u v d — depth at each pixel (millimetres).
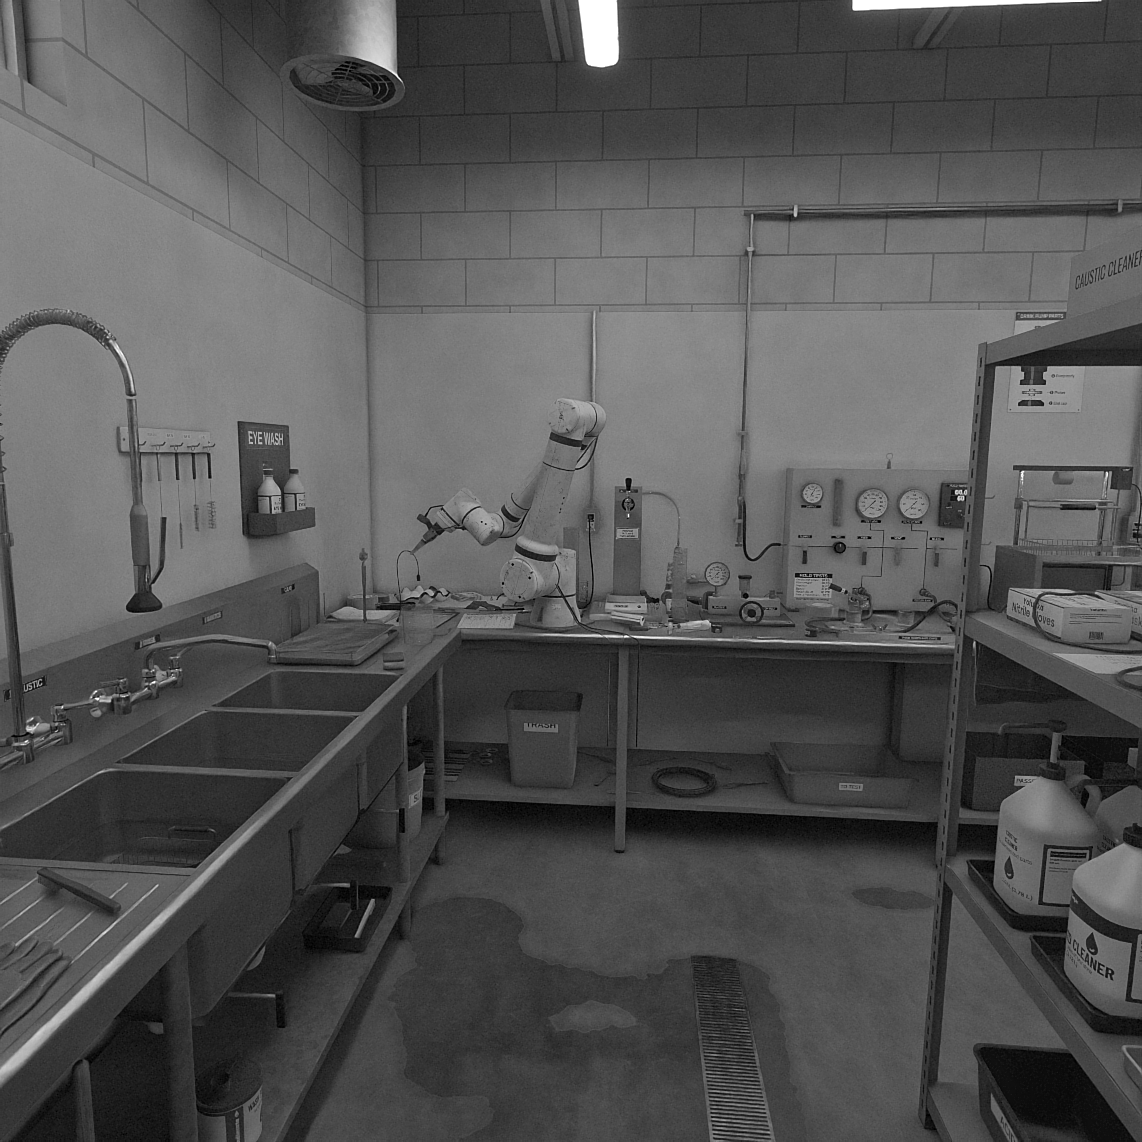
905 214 3320
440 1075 1978
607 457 3566
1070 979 1340
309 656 2567
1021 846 1527
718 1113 1876
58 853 1518
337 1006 1937
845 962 2438
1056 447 3386
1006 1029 2157
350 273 3378
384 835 2704
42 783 1573
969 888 1642
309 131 2930
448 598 3616
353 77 2264
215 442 2315
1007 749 3301
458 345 3560
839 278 3377
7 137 1531
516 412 3576
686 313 3451
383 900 2391
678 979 2351
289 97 2758
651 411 3521
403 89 2284
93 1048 1838
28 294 1593
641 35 3321
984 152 3261
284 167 2731
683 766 3466
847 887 2866
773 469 3506
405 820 2475
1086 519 3414
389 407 3626
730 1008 2230
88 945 1058
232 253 2388
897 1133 1820
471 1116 1856
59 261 1676
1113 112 3198
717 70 3312
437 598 3517
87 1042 936
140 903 1160
